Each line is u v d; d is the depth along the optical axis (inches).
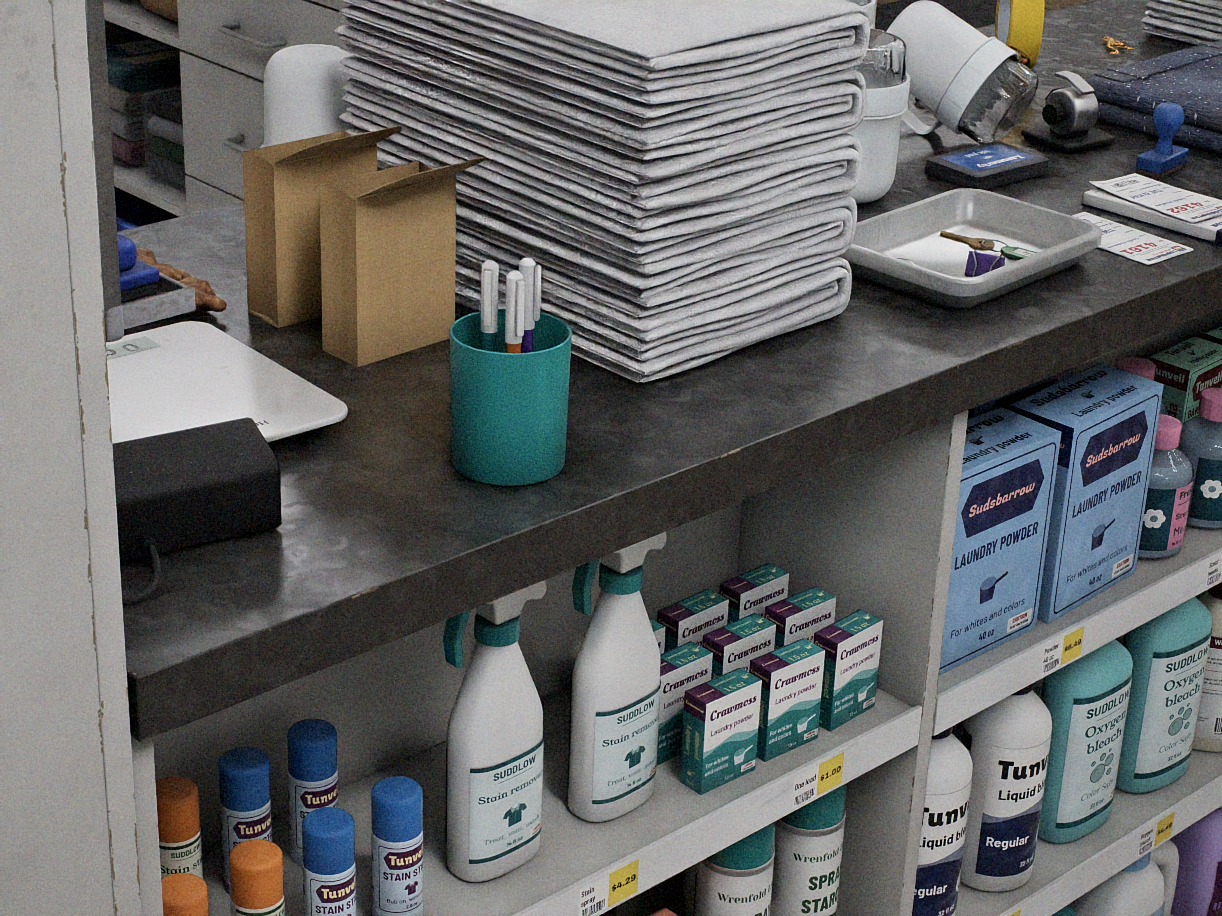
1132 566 87.09
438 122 72.64
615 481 62.79
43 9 45.18
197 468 57.79
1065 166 89.98
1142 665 92.50
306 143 72.31
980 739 85.96
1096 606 84.95
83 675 51.52
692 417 66.86
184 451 58.18
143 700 52.88
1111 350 77.19
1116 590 86.14
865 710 77.55
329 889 63.11
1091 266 79.72
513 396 61.00
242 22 146.36
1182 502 87.56
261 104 147.28
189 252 77.76
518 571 60.32
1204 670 94.48
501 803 67.06
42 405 48.31
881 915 82.14
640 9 68.50
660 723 73.43
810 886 79.37
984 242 80.79
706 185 67.96
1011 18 100.20
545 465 62.35
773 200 69.96
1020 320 74.82
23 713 50.71
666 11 68.38
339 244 68.55
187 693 53.75
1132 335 77.81
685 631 76.27
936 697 78.26
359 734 72.14
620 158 66.74
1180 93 93.97
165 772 67.03
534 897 67.45
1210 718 97.41
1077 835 91.61
